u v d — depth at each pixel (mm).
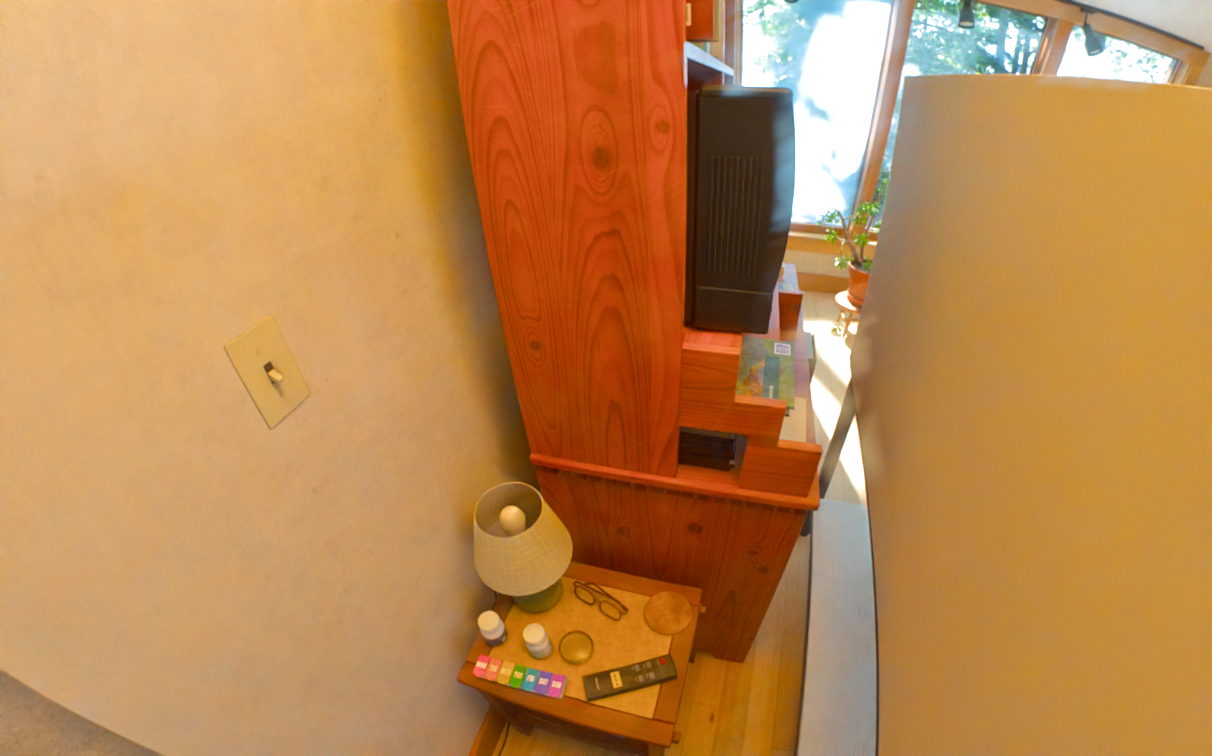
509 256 638
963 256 510
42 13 143
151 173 272
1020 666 265
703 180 549
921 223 679
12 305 183
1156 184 182
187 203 313
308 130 424
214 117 315
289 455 474
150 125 259
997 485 373
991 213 431
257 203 387
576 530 1014
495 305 911
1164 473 172
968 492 431
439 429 777
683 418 728
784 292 1164
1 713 190
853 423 2088
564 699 752
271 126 378
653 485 827
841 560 1263
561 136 515
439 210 689
